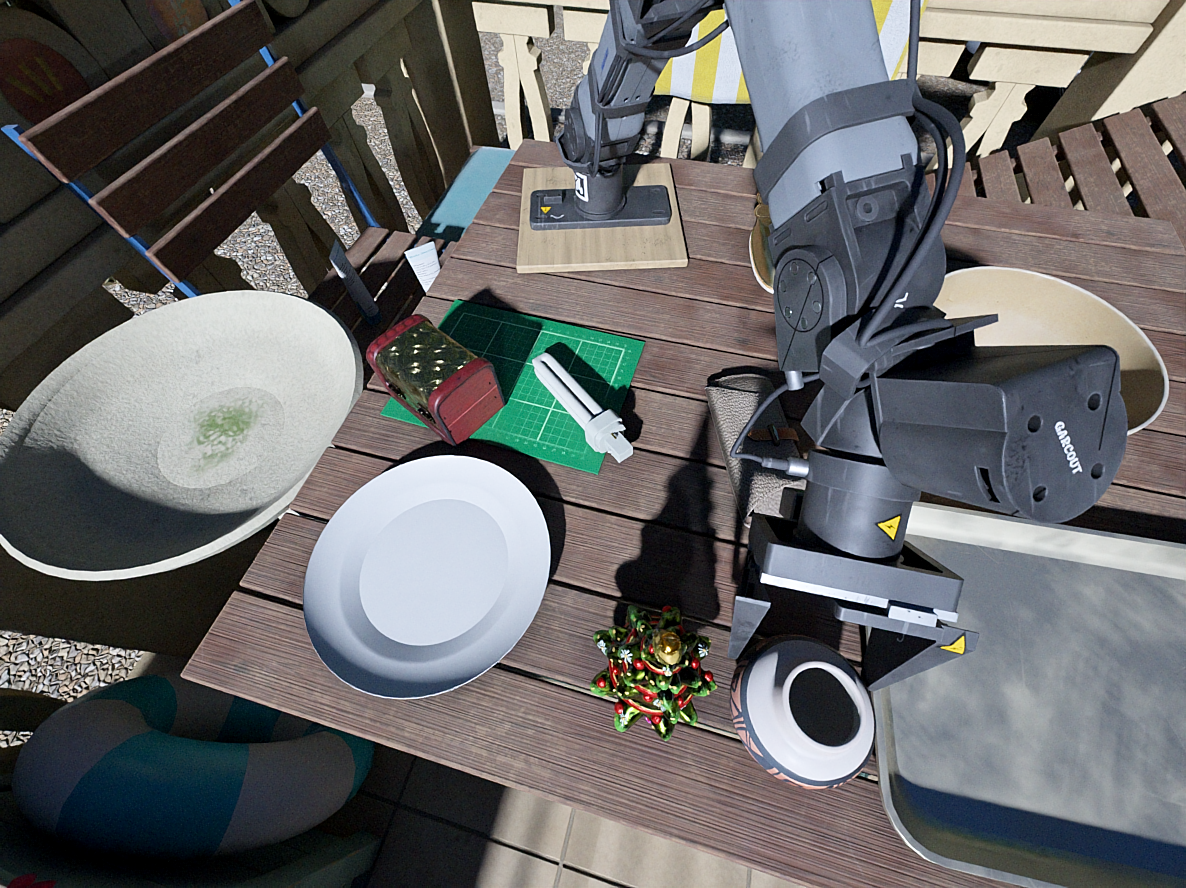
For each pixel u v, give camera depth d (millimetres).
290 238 1076
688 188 697
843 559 257
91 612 772
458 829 909
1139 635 381
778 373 521
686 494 450
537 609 379
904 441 218
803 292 242
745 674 315
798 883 311
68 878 537
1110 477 190
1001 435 177
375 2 1126
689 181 702
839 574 258
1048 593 398
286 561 423
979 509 438
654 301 579
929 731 350
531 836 901
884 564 255
